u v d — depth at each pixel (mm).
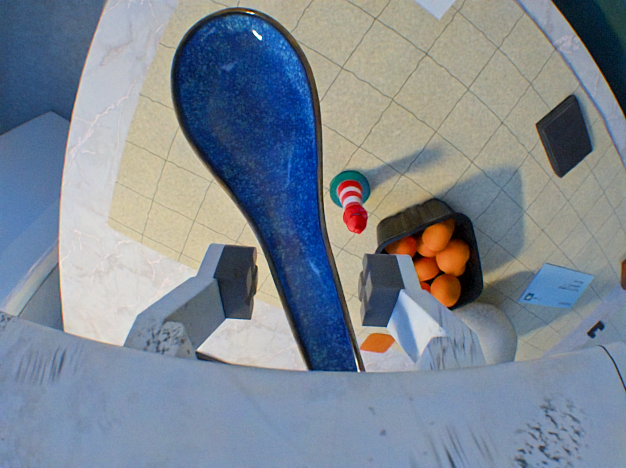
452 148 405
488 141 398
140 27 304
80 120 367
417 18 308
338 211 464
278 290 92
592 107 346
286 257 98
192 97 98
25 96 1042
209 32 88
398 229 425
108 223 468
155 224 472
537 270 541
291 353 669
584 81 331
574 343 735
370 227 480
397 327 89
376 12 308
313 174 100
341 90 365
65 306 605
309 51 337
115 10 284
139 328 64
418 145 404
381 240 428
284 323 609
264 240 97
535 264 531
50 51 944
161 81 345
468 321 480
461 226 420
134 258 516
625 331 867
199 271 83
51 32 890
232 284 84
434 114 380
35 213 765
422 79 354
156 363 51
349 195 400
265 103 105
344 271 529
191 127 97
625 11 262
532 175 425
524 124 379
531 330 659
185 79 93
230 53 96
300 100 100
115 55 321
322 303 93
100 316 616
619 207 451
